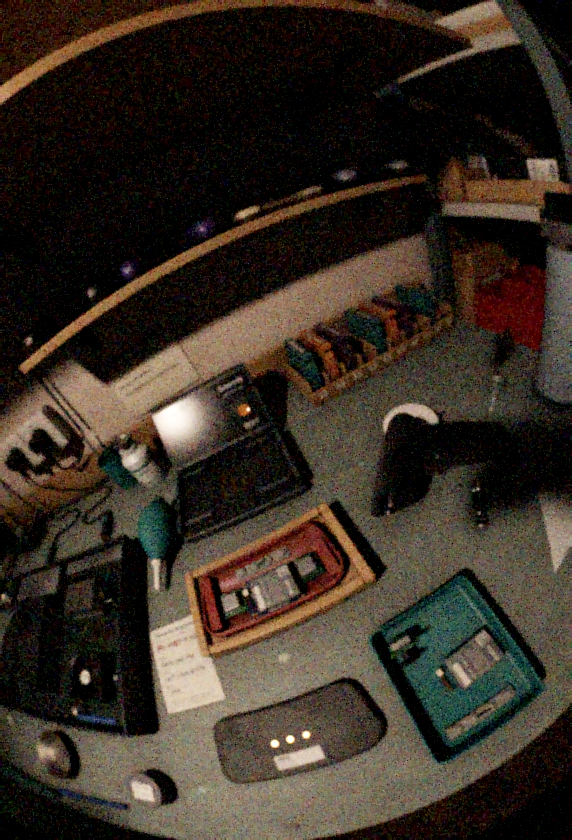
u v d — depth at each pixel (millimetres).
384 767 71
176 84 143
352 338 470
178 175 322
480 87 186
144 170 302
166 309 427
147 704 164
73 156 183
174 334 452
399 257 489
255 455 376
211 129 292
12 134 89
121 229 340
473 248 453
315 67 164
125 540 317
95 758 100
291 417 436
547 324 192
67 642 231
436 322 438
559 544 133
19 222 237
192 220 330
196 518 316
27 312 348
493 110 278
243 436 396
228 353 497
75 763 86
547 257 157
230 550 296
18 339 361
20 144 107
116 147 219
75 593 262
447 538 205
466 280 475
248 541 297
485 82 158
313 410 427
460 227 455
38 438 399
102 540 372
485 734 52
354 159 365
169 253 321
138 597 272
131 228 345
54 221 296
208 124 268
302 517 267
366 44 110
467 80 173
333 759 89
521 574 141
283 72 169
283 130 316
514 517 180
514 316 386
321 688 145
